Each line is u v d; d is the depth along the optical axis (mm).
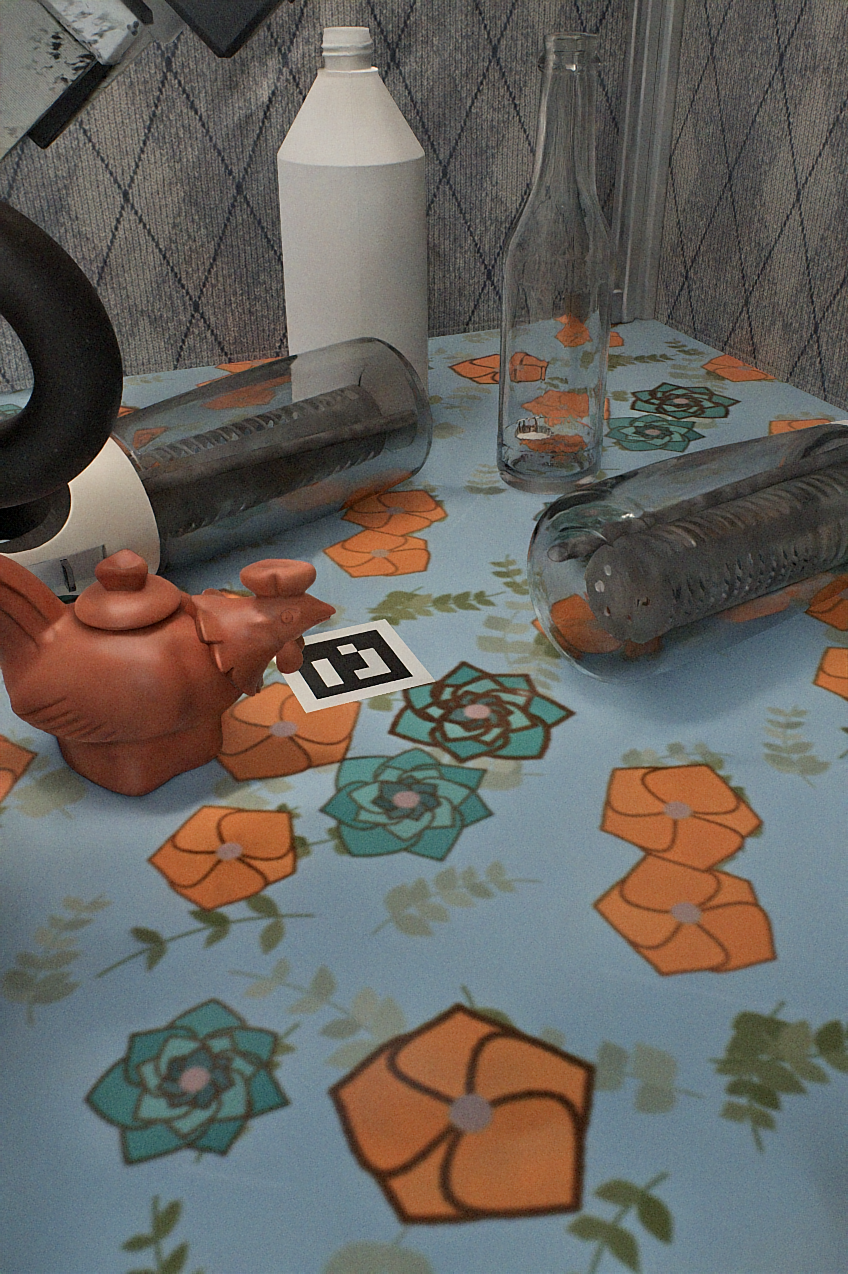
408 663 516
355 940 375
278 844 415
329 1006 353
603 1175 305
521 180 897
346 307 666
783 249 806
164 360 856
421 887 396
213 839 417
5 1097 327
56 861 408
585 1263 285
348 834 419
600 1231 292
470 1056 337
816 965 366
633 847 413
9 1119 321
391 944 374
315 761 456
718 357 881
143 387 830
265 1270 284
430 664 516
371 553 608
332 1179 304
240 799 436
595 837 417
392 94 830
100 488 527
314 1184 303
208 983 361
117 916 385
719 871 402
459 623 546
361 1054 338
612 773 449
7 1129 318
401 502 662
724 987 358
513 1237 291
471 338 927
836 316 772
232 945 374
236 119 798
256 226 836
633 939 375
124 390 825
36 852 412
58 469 305
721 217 861
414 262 672
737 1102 324
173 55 766
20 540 519
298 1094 326
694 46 852
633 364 869
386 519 643
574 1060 335
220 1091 327
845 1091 327
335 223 644
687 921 382
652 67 864
